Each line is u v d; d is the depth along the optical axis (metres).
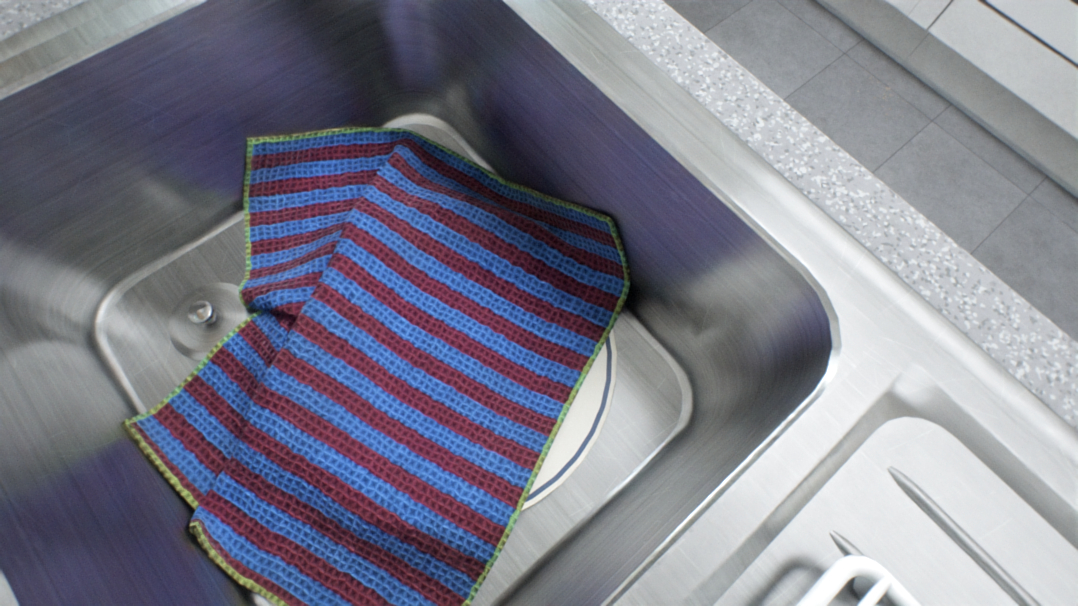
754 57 1.571
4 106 0.319
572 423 0.415
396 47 0.464
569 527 0.407
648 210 0.370
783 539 0.253
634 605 0.235
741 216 0.309
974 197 1.432
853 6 1.594
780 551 0.251
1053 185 1.458
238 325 0.440
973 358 0.280
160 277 0.462
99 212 0.402
